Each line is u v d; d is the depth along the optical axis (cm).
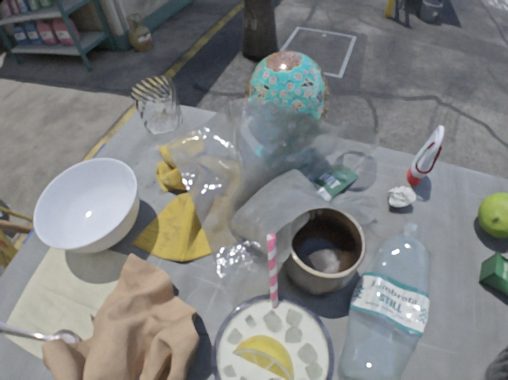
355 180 45.3
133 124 55.6
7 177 166.9
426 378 28.5
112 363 24.5
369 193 43.7
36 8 209.4
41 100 217.6
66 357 24.2
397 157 48.0
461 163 160.8
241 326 22.8
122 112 199.5
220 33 269.7
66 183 39.6
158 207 43.5
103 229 40.2
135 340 28.4
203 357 31.0
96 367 23.6
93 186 42.4
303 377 20.4
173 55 246.5
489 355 29.0
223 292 35.4
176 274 37.0
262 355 20.4
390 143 171.9
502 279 31.3
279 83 33.0
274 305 23.3
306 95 33.5
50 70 248.3
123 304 30.0
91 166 40.7
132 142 52.5
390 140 173.5
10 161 175.7
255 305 23.7
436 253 37.3
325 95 35.4
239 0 324.6
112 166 40.8
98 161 40.4
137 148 51.4
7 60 278.0
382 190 44.0
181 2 311.8
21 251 39.3
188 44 258.1
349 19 283.7
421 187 44.0
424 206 41.9
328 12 295.6
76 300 34.7
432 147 37.6
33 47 242.8
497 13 322.3
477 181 44.4
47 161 173.5
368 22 278.8
